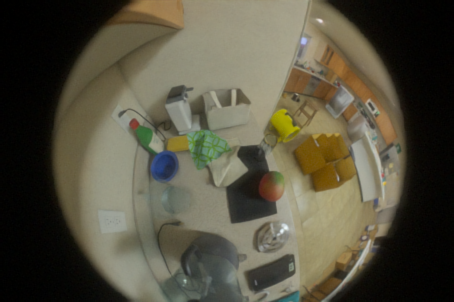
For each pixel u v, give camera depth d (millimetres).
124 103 243
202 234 295
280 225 301
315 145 1026
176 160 363
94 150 108
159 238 259
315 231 885
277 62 340
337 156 1091
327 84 1861
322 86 1981
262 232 292
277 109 1956
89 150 88
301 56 1621
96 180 102
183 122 402
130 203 223
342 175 922
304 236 881
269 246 261
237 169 409
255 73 400
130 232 157
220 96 496
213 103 517
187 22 128
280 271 185
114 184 175
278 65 356
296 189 1228
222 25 170
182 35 172
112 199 146
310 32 720
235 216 330
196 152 433
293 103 2149
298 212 1073
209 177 398
